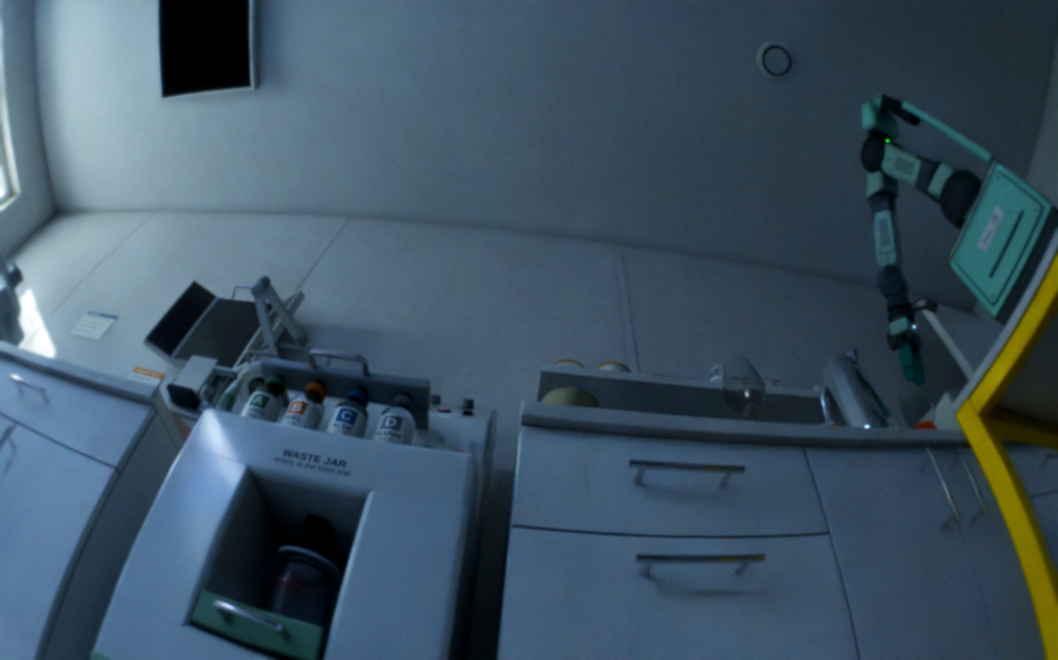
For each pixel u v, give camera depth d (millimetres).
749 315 1994
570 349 1721
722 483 703
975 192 677
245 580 596
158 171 2160
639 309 1942
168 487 575
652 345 1780
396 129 2064
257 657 431
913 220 2109
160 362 1445
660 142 2043
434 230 2269
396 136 2083
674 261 2265
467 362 1624
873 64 1693
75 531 530
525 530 633
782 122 1928
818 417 1385
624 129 2022
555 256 2185
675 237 2303
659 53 1816
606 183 2172
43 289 1660
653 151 2070
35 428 648
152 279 1802
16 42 1368
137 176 2170
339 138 2089
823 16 1613
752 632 527
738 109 1921
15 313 999
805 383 1695
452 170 2172
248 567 608
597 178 2162
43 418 672
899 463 755
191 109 1968
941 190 775
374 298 1836
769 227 2231
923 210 2067
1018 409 517
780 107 1890
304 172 2187
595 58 1851
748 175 2092
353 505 648
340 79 1925
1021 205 481
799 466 746
